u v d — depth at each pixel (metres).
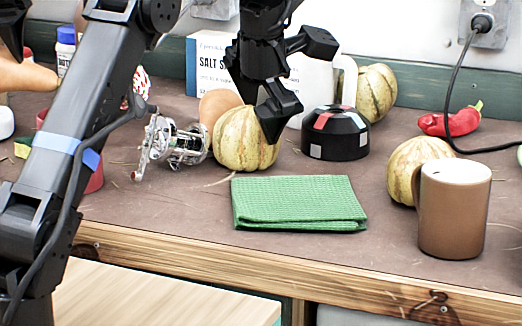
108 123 1.069
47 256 0.996
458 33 1.631
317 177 1.410
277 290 1.221
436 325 1.199
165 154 1.422
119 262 1.286
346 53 1.761
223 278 1.241
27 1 1.408
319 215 1.298
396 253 1.231
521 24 1.643
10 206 1.028
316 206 1.325
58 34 1.832
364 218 1.292
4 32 1.413
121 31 1.069
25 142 1.479
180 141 1.449
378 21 1.721
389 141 1.585
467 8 1.614
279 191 1.368
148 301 1.131
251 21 1.337
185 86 1.828
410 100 1.729
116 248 1.281
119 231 1.275
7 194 1.028
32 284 1.001
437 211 1.198
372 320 1.220
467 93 1.692
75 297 1.137
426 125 1.570
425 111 1.721
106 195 1.377
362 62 1.737
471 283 1.164
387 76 1.617
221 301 1.134
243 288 1.265
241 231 1.280
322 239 1.263
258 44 1.361
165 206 1.347
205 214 1.325
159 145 1.420
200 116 1.573
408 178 1.321
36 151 1.044
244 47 1.370
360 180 1.439
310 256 1.220
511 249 1.246
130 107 1.094
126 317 1.099
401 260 1.214
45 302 1.026
